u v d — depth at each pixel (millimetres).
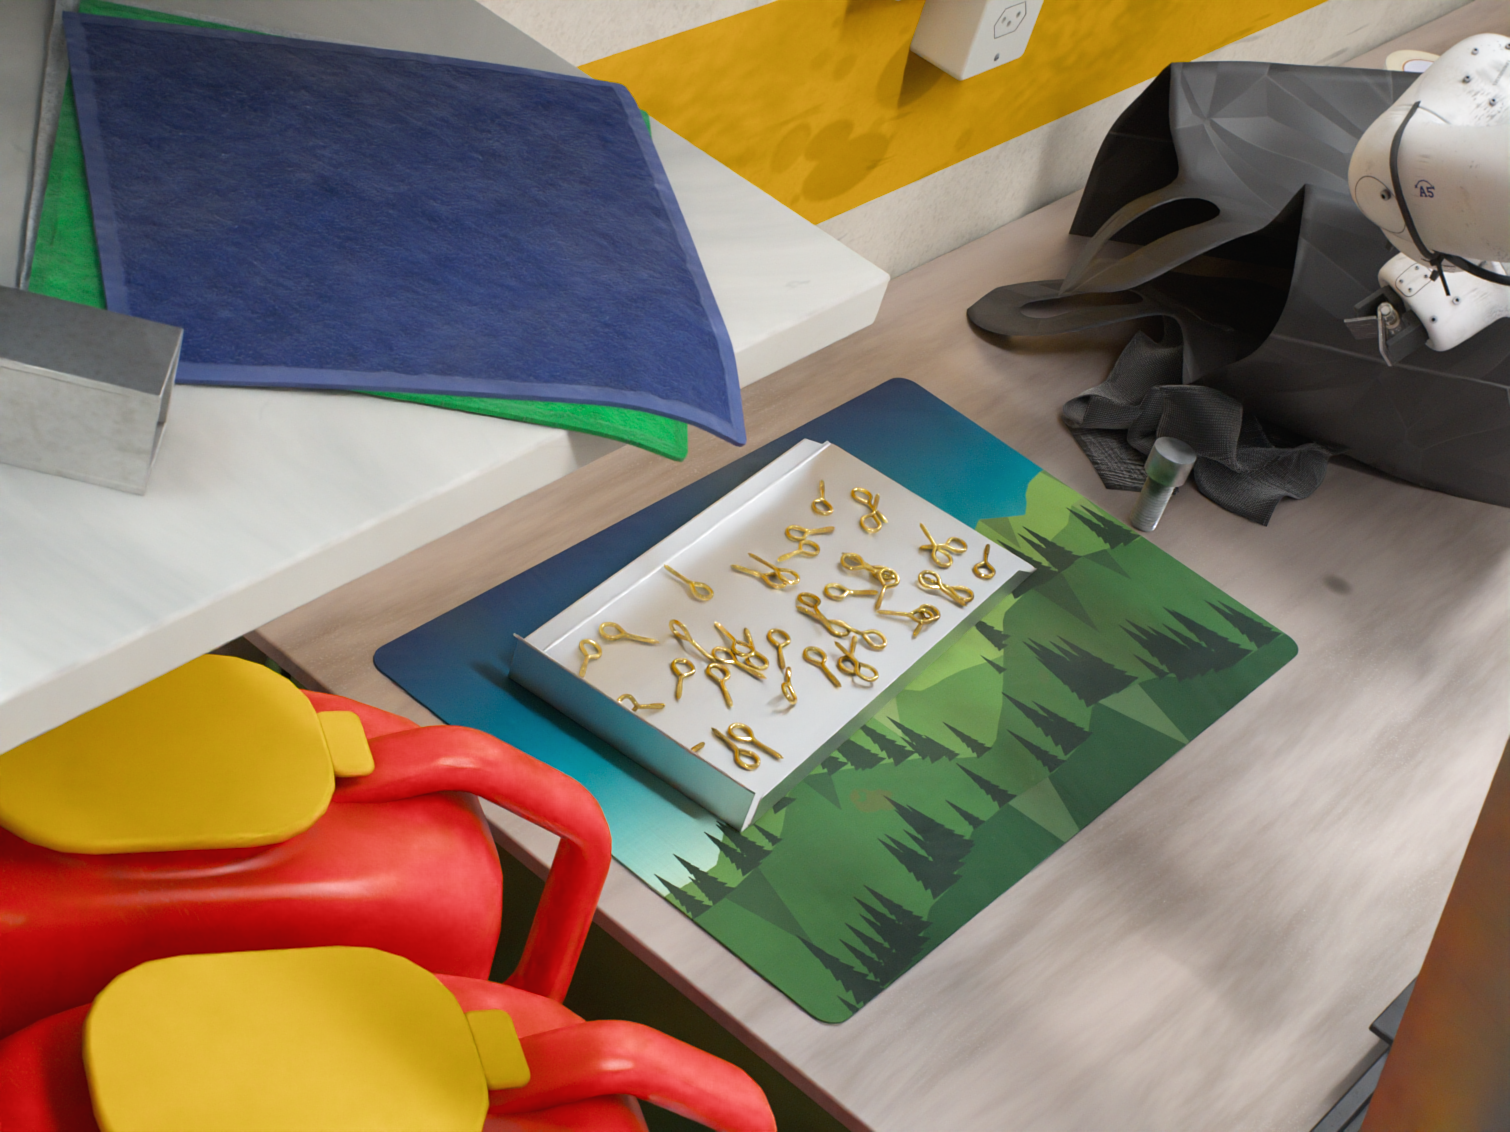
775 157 1813
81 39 941
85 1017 1093
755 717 1608
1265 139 2060
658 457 1791
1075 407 1973
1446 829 1717
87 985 1155
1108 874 1593
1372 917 1629
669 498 1756
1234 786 1691
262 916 1173
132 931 1150
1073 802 1631
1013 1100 1431
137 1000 1071
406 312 867
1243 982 1553
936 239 2106
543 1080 1113
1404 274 1703
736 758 1571
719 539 1734
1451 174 1433
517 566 1661
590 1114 1129
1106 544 1855
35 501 756
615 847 1492
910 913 1517
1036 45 2044
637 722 1534
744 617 1679
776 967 1455
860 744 1618
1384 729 1782
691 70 1659
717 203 989
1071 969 1521
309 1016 1089
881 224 2009
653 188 972
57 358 751
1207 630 1809
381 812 1227
